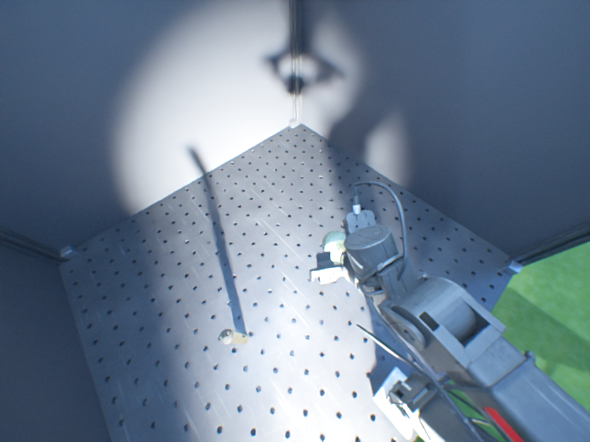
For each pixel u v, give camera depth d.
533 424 0.158
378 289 0.279
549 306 1.335
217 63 0.641
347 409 0.473
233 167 0.879
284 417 0.469
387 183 0.810
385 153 0.764
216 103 0.715
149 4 0.476
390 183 0.809
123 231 0.732
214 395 0.492
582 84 0.374
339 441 0.446
